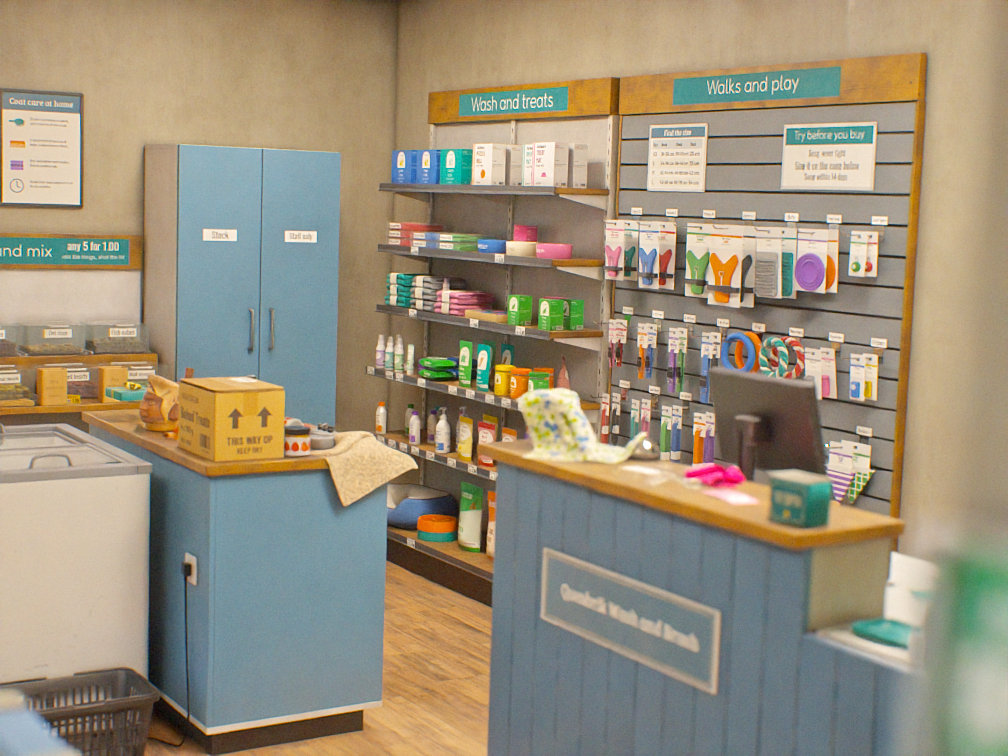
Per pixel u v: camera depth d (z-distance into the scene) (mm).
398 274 7349
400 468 4827
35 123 6975
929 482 4983
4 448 4947
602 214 6375
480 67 7232
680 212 5962
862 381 5050
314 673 4800
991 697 642
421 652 5823
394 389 8047
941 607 660
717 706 3145
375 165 7920
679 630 3235
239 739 4721
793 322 5448
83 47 7063
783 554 2965
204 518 4592
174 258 6966
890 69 5013
